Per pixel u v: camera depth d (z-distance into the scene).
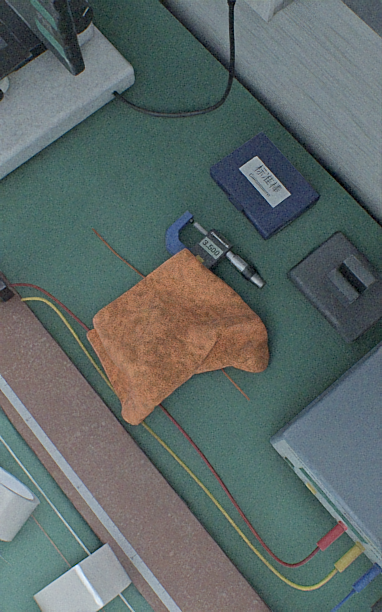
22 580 0.732
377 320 0.791
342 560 0.692
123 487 0.742
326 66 0.734
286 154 0.874
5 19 0.791
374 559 0.690
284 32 0.758
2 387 0.773
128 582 0.677
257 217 0.827
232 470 0.764
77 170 0.869
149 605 0.725
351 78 0.711
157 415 0.782
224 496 0.756
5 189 0.862
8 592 0.729
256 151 0.852
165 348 0.761
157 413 0.782
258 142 0.855
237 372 0.796
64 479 0.745
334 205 0.854
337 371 0.795
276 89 0.863
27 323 0.794
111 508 0.736
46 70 0.859
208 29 0.907
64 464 0.749
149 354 0.749
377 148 0.760
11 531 0.686
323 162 0.890
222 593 0.712
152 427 0.778
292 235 0.843
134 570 0.718
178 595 0.711
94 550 0.741
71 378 0.776
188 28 0.956
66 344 0.805
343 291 0.771
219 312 0.803
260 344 0.779
